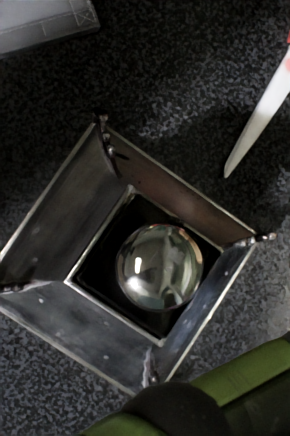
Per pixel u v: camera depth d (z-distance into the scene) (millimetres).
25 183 474
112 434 115
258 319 503
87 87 485
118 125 489
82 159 467
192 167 498
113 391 480
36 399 469
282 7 517
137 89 492
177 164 496
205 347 494
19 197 473
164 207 415
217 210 488
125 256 367
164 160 494
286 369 133
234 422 124
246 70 509
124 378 467
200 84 502
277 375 132
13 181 473
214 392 127
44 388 471
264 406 127
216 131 502
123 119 489
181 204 469
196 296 465
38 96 478
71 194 459
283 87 506
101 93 487
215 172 501
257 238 478
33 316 456
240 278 501
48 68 481
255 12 513
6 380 466
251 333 501
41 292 443
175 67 499
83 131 484
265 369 132
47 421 470
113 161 458
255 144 508
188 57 501
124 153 470
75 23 473
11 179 473
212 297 480
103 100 487
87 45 487
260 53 512
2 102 473
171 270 366
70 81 483
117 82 490
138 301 369
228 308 499
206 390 127
